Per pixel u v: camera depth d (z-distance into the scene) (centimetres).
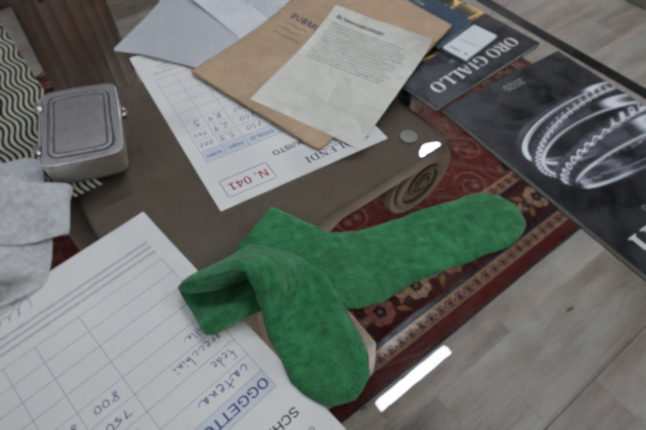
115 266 44.9
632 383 114.4
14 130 55.3
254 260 39.1
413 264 44.4
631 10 210.4
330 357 39.0
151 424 36.8
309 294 41.9
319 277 42.6
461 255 45.0
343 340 39.9
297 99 57.9
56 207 47.1
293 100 57.8
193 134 55.4
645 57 190.4
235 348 40.4
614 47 194.1
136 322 41.7
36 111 52.7
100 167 50.0
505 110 57.3
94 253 45.6
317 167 52.3
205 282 39.1
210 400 37.9
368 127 55.9
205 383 38.7
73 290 43.4
